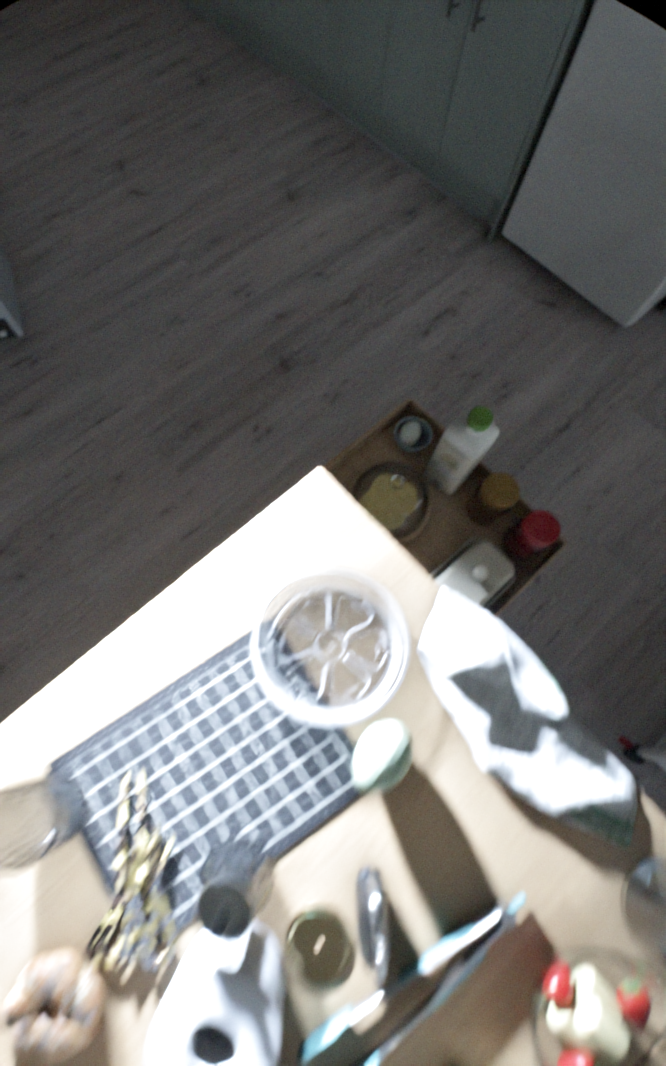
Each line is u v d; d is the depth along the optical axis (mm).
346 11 1558
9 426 1496
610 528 1420
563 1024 435
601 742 1244
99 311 1631
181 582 592
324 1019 464
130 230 1741
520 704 549
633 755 1181
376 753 482
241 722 543
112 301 1644
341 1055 455
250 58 2046
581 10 1104
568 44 1181
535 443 1500
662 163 1189
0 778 524
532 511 899
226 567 598
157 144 1878
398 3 1418
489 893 497
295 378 1559
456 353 1596
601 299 1541
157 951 479
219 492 1437
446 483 907
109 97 1961
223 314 1632
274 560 602
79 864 501
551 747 530
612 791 513
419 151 1777
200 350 1587
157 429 1498
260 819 514
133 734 537
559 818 518
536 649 1313
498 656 543
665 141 1154
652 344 1620
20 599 1335
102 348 1586
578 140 1297
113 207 1775
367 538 611
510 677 542
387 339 1609
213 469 1459
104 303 1641
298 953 479
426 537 919
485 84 1396
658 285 1386
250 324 1621
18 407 1516
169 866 499
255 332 1611
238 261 1702
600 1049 410
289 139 1894
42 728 540
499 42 1294
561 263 1563
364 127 1889
